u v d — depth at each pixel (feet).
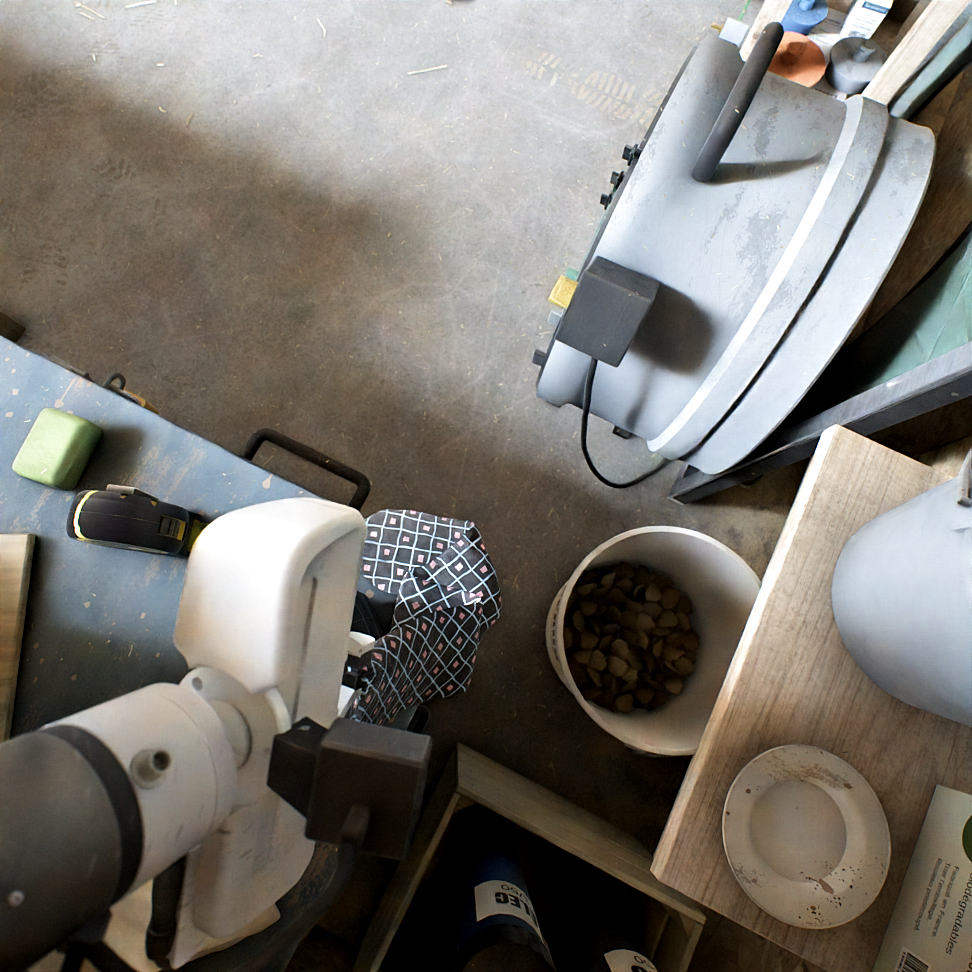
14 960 0.529
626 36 4.489
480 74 4.386
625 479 3.734
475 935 1.775
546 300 3.994
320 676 0.978
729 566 2.828
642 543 3.012
